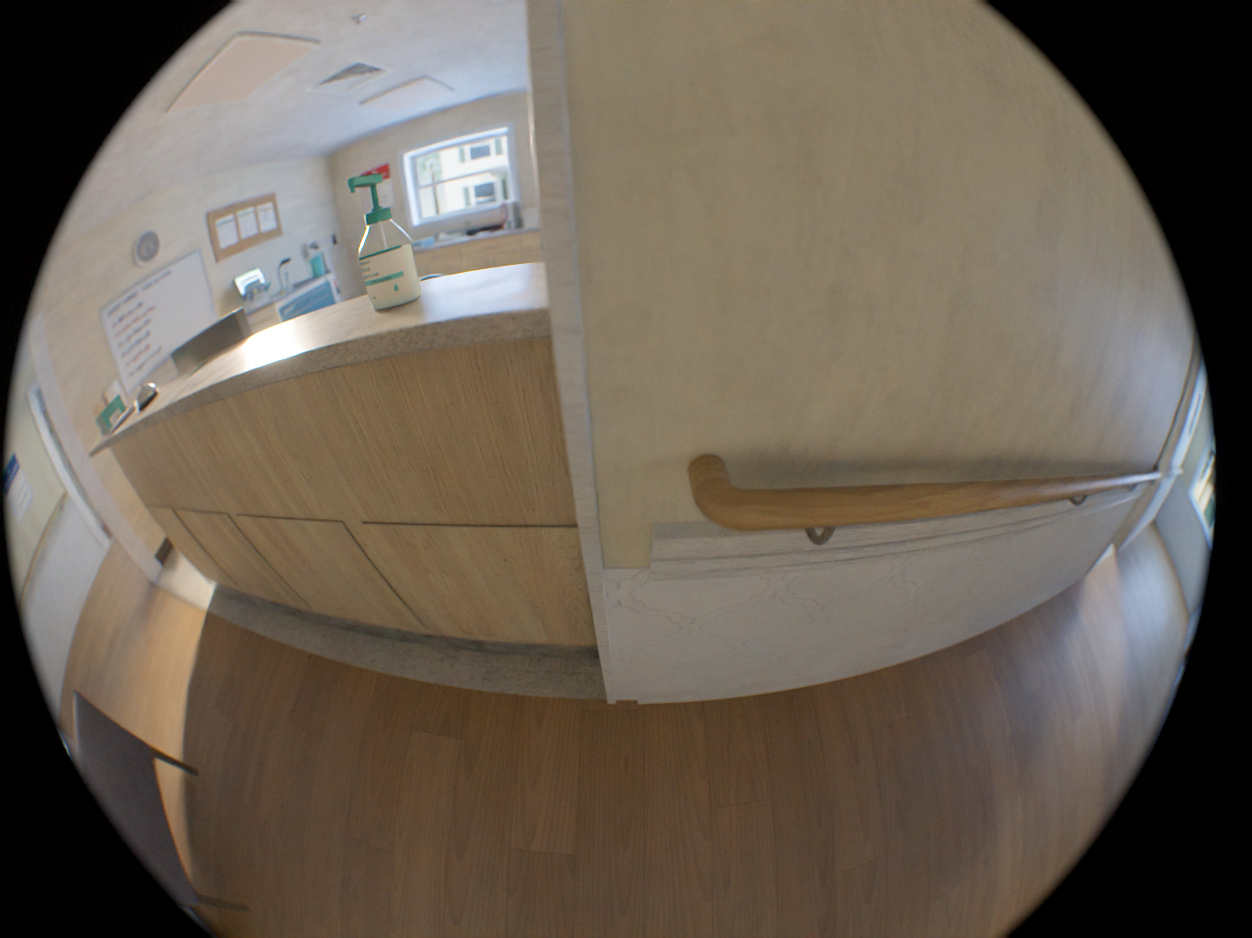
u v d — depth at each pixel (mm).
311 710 883
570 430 350
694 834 680
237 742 683
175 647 876
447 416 522
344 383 476
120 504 882
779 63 134
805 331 288
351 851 538
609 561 513
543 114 170
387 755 824
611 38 134
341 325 370
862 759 748
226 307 1759
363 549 766
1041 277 180
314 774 708
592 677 1063
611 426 364
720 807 732
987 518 420
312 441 550
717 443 375
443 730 914
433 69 1314
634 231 243
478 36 1013
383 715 924
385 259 341
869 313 268
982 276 213
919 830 490
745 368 317
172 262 1015
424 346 325
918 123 134
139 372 986
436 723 929
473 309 324
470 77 1648
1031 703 611
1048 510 415
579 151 200
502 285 392
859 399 330
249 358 370
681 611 606
